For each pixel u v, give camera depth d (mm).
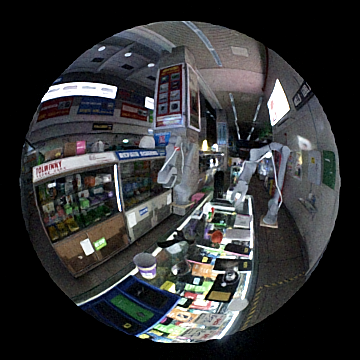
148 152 2126
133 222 1813
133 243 1862
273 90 2461
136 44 2859
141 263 388
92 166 1158
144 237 2063
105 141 8428
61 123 4168
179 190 1028
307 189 1404
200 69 3484
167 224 2538
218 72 3508
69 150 1227
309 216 1125
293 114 1635
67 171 856
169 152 842
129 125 10379
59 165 781
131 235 1773
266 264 1155
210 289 283
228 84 4469
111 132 8112
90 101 5878
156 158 2231
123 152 1664
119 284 275
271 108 3459
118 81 7469
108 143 8731
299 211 1664
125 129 10062
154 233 2208
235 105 7443
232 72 3217
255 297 638
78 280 665
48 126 3045
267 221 658
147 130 12728
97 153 1292
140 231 1966
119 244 1566
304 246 919
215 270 387
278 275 808
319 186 877
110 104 7753
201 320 153
